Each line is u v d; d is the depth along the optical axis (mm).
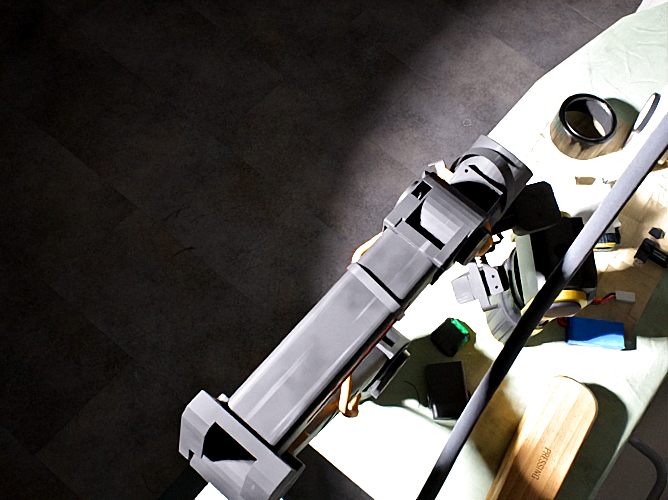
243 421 479
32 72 2010
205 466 526
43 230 1824
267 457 468
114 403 1675
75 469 1605
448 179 609
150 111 2011
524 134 1061
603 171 1051
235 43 2148
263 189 1960
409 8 2300
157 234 1863
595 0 2430
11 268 1773
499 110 2182
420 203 541
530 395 896
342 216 1959
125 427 1656
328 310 511
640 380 925
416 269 528
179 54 2104
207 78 2083
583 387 861
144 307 1779
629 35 1172
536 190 682
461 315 928
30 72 2009
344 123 2085
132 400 1683
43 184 1876
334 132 2067
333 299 514
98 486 1597
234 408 481
